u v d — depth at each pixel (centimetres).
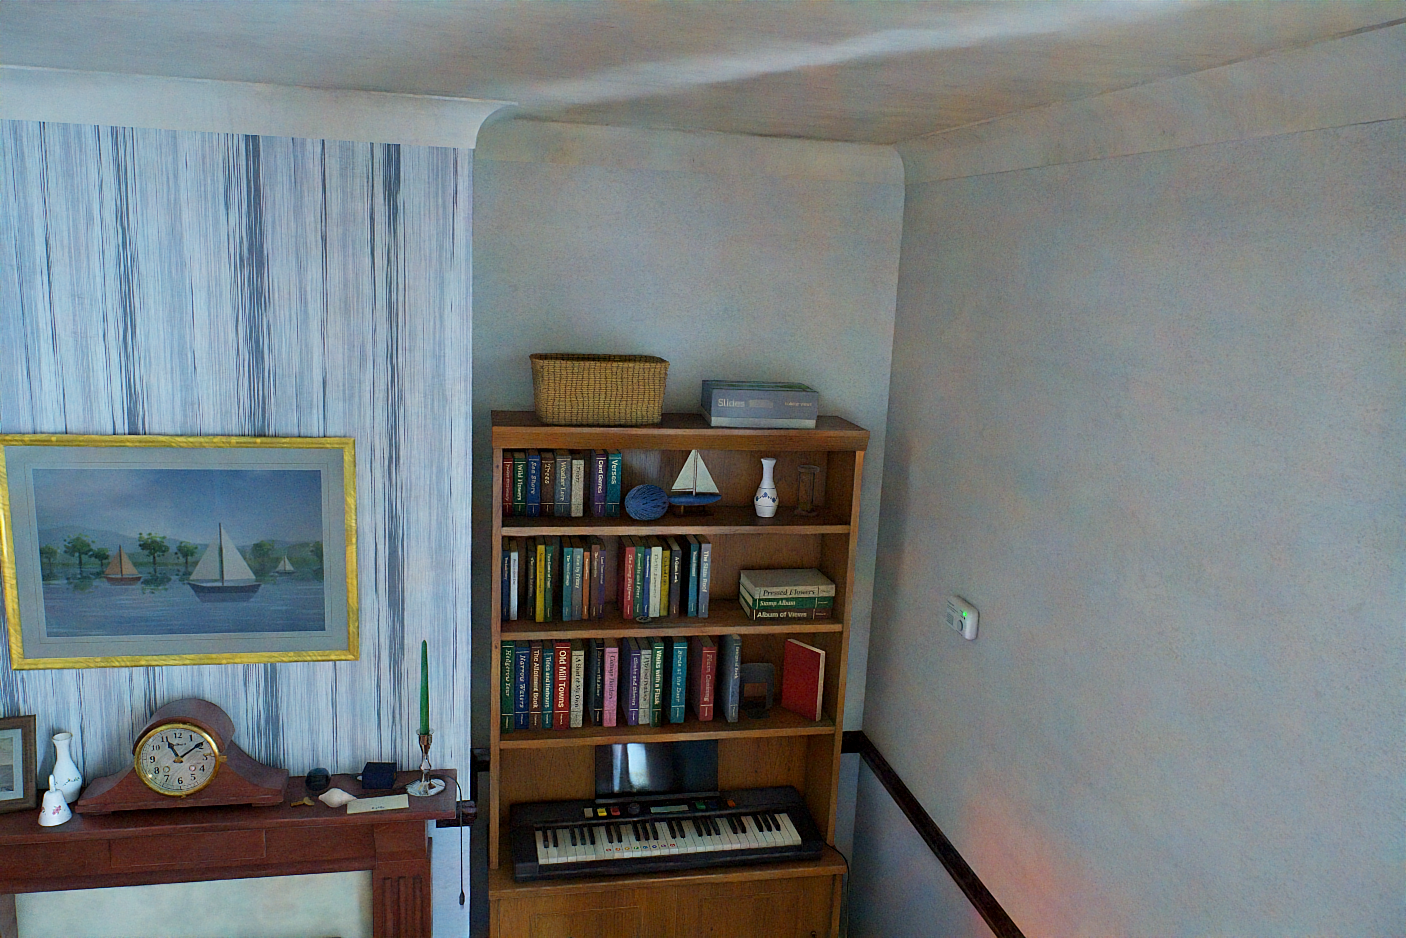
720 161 270.5
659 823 284.7
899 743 284.2
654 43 154.4
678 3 128.9
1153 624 178.2
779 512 282.4
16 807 231.4
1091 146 195.4
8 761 232.2
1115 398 189.0
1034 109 198.7
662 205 270.8
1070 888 202.6
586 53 164.9
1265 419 153.1
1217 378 163.1
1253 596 155.3
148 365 228.9
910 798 274.3
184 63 193.3
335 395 237.6
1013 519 224.6
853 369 289.4
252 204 226.5
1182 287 171.3
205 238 226.1
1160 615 176.4
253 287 229.8
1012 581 224.9
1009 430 226.5
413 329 238.0
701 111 226.1
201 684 244.5
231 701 246.6
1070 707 202.8
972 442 243.3
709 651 278.8
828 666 288.3
